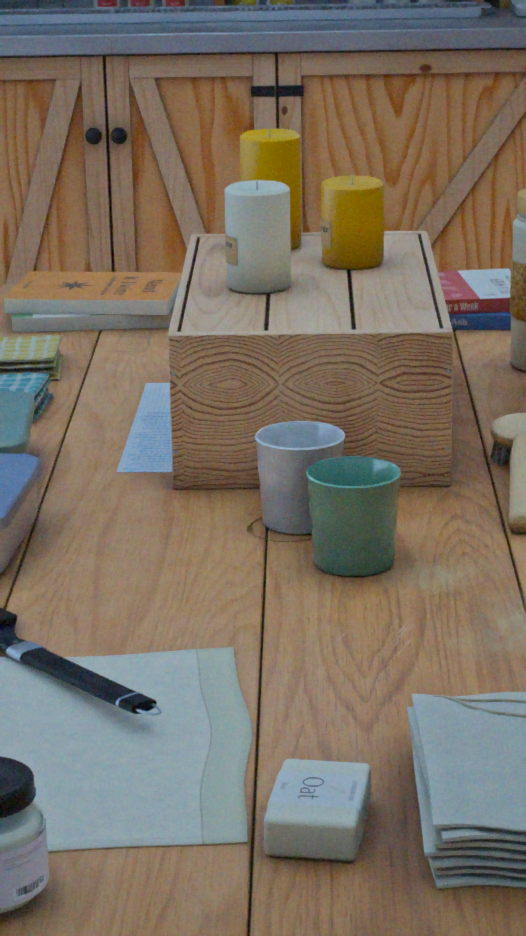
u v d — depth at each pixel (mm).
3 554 1762
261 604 1702
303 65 4204
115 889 1280
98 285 2572
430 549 1809
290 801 1322
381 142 4260
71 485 1984
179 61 4206
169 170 4278
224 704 1520
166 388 2277
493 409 2185
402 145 4261
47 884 1270
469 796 1297
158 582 1749
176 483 1964
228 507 1918
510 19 4288
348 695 1535
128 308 2505
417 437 1945
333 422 1942
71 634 1650
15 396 2060
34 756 1449
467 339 2443
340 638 1633
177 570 1774
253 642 1628
